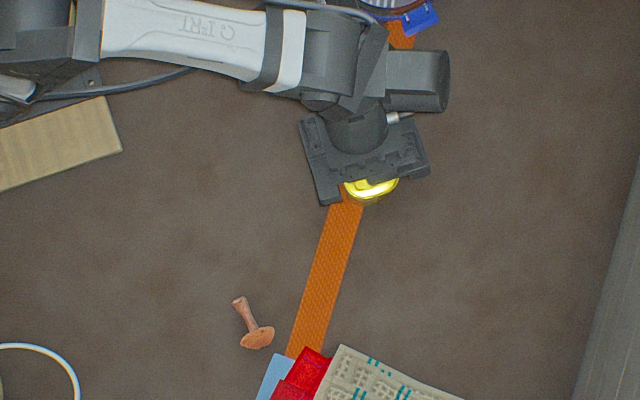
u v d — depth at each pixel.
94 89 1.513
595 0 1.710
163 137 1.693
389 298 1.671
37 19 1.294
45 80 1.345
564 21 1.707
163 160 1.690
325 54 1.354
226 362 1.663
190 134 1.694
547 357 1.662
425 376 1.661
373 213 1.682
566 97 1.697
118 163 1.690
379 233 1.680
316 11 1.376
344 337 1.666
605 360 1.510
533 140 1.691
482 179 1.686
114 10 1.265
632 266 1.519
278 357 1.662
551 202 1.683
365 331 1.667
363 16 1.400
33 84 1.498
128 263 1.677
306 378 1.652
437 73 1.401
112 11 1.264
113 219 1.683
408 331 1.666
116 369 1.663
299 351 1.663
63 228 1.682
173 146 1.692
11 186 1.677
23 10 1.293
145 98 1.699
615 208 1.682
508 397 1.657
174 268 1.676
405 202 1.684
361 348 1.664
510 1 1.710
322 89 1.349
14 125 1.684
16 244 1.680
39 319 1.670
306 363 1.656
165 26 1.285
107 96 1.699
